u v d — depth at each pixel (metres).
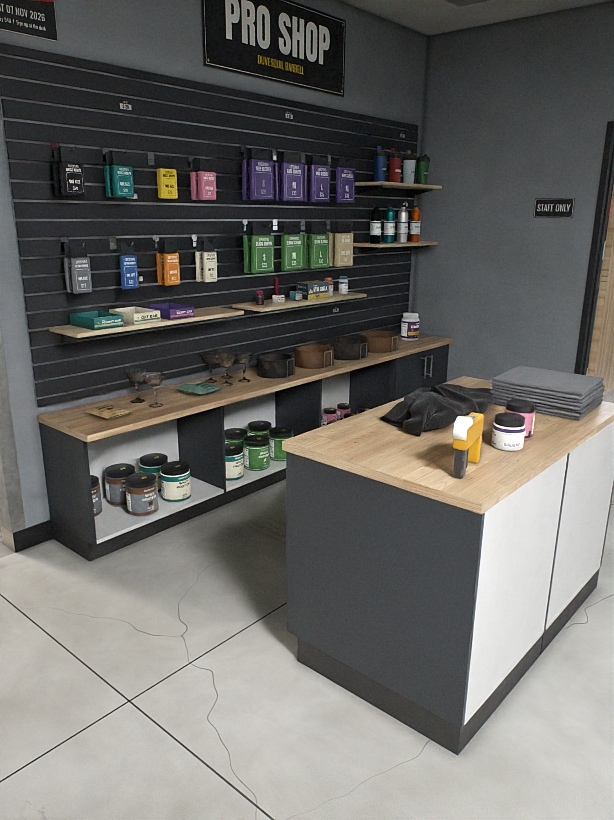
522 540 1.910
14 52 2.515
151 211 3.117
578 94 3.990
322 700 2.078
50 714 2.009
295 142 3.746
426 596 1.816
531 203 4.320
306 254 3.868
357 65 4.046
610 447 2.442
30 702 2.057
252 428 3.833
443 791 1.754
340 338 4.246
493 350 4.728
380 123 4.298
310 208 3.953
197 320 3.159
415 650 1.886
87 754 1.862
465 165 4.564
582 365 4.352
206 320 3.511
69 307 2.911
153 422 2.883
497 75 4.286
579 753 1.883
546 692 2.123
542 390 2.349
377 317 4.720
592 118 3.968
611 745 1.912
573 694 2.115
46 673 2.187
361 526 1.921
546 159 4.197
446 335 4.956
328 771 1.813
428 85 4.616
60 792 1.739
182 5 3.046
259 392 3.360
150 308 3.145
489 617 1.831
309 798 1.729
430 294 4.970
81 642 2.347
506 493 1.737
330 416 4.349
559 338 4.393
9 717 1.995
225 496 3.460
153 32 2.963
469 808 1.704
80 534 2.886
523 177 4.318
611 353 4.675
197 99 3.187
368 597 1.965
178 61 3.090
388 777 1.796
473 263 4.684
